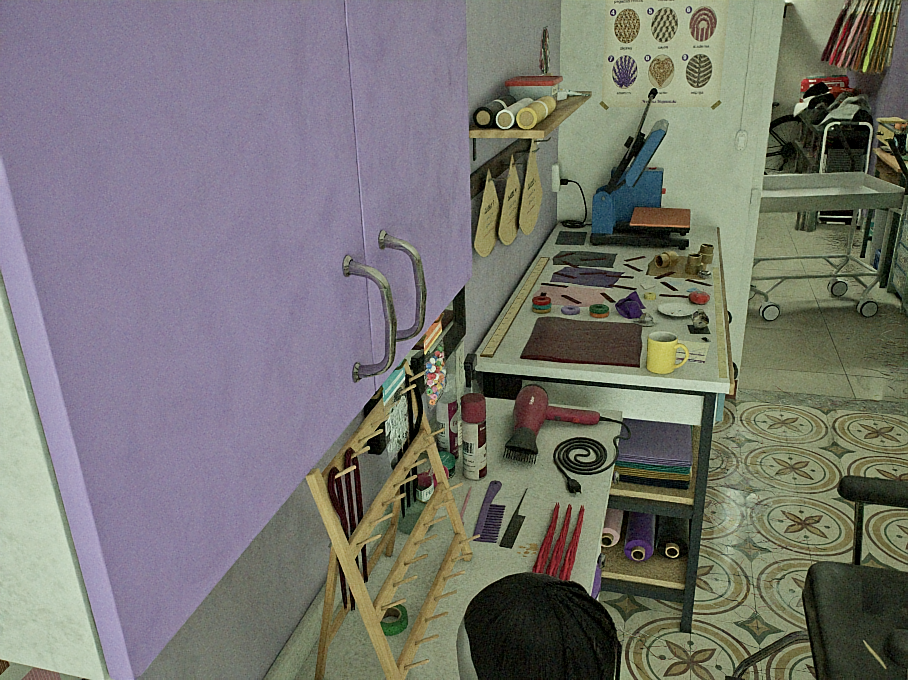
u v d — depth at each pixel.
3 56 0.353
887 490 1.904
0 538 0.457
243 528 0.591
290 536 1.278
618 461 2.366
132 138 0.439
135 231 0.447
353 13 0.708
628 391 2.225
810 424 3.624
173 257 0.483
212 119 0.511
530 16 2.797
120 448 0.449
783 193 4.896
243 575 1.141
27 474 0.429
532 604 0.908
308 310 0.667
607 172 3.621
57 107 0.385
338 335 0.732
